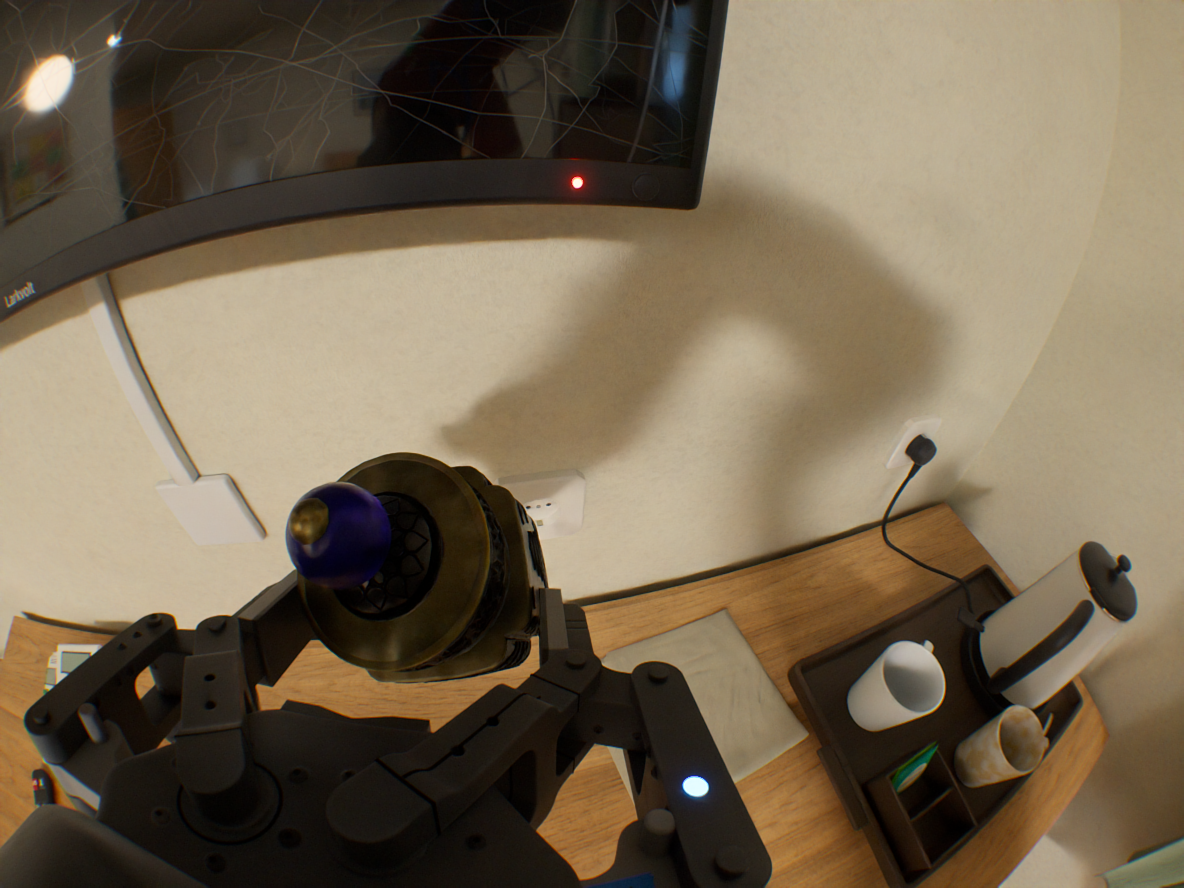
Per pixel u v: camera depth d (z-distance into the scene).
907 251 0.320
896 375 0.423
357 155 0.133
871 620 0.494
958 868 0.220
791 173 0.255
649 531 0.468
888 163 0.262
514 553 0.138
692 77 0.145
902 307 0.361
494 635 0.125
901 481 0.595
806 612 0.506
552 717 0.071
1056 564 0.487
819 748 0.349
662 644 0.464
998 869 0.195
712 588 0.532
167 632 0.068
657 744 0.067
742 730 0.385
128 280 0.169
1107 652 0.354
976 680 0.387
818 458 0.475
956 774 0.309
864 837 0.282
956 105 0.236
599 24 0.125
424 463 0.127
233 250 0.191
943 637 0.460
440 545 0.114
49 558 0.246
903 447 0.506
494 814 0.050
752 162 0.245
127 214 0.105
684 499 0.448
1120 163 0.276
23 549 0.220
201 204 0.119
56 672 0.211
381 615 0.103
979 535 0.652
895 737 0.362
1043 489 0.521
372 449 0.305
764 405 0.391
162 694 0.065
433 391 0.291
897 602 0.515
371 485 0.124
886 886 0.231
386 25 0.106
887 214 0.292
